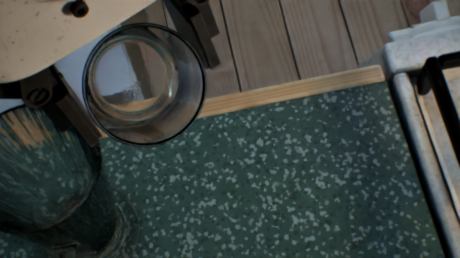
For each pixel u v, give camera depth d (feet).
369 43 5.254
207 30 1.020
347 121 1.783
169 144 1.781
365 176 1.724
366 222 1.679
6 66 0.823
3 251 1.694
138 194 1.732
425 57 1.828
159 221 1.703
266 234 1.678
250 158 1.756
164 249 1.676
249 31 5.343
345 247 1.658
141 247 1.680
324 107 1.801
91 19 0.837
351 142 1.760
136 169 1.758
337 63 5.201
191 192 1.728
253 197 1.716
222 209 1.707
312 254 1.655
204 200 1.718
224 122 1.797
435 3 1.993
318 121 1.786
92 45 4.406
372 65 2.006
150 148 1.779
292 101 1.812
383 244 1.657
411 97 1.786
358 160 1.741
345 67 5.185
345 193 1.709
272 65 5.220
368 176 1.723
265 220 1.692
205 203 1.715
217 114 1.813
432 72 1.704
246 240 1.675
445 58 1.715
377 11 5.357
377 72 1.831
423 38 1.850
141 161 1.766
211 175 1.743
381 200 1.698
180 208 1.713
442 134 1.803
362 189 1.711
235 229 1.686
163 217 1.706
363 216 1.685
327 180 1.724
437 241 1.655
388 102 1.798
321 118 1.789
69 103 0.973
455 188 1.747
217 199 1.718
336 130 1.775
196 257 1.665
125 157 1.772
